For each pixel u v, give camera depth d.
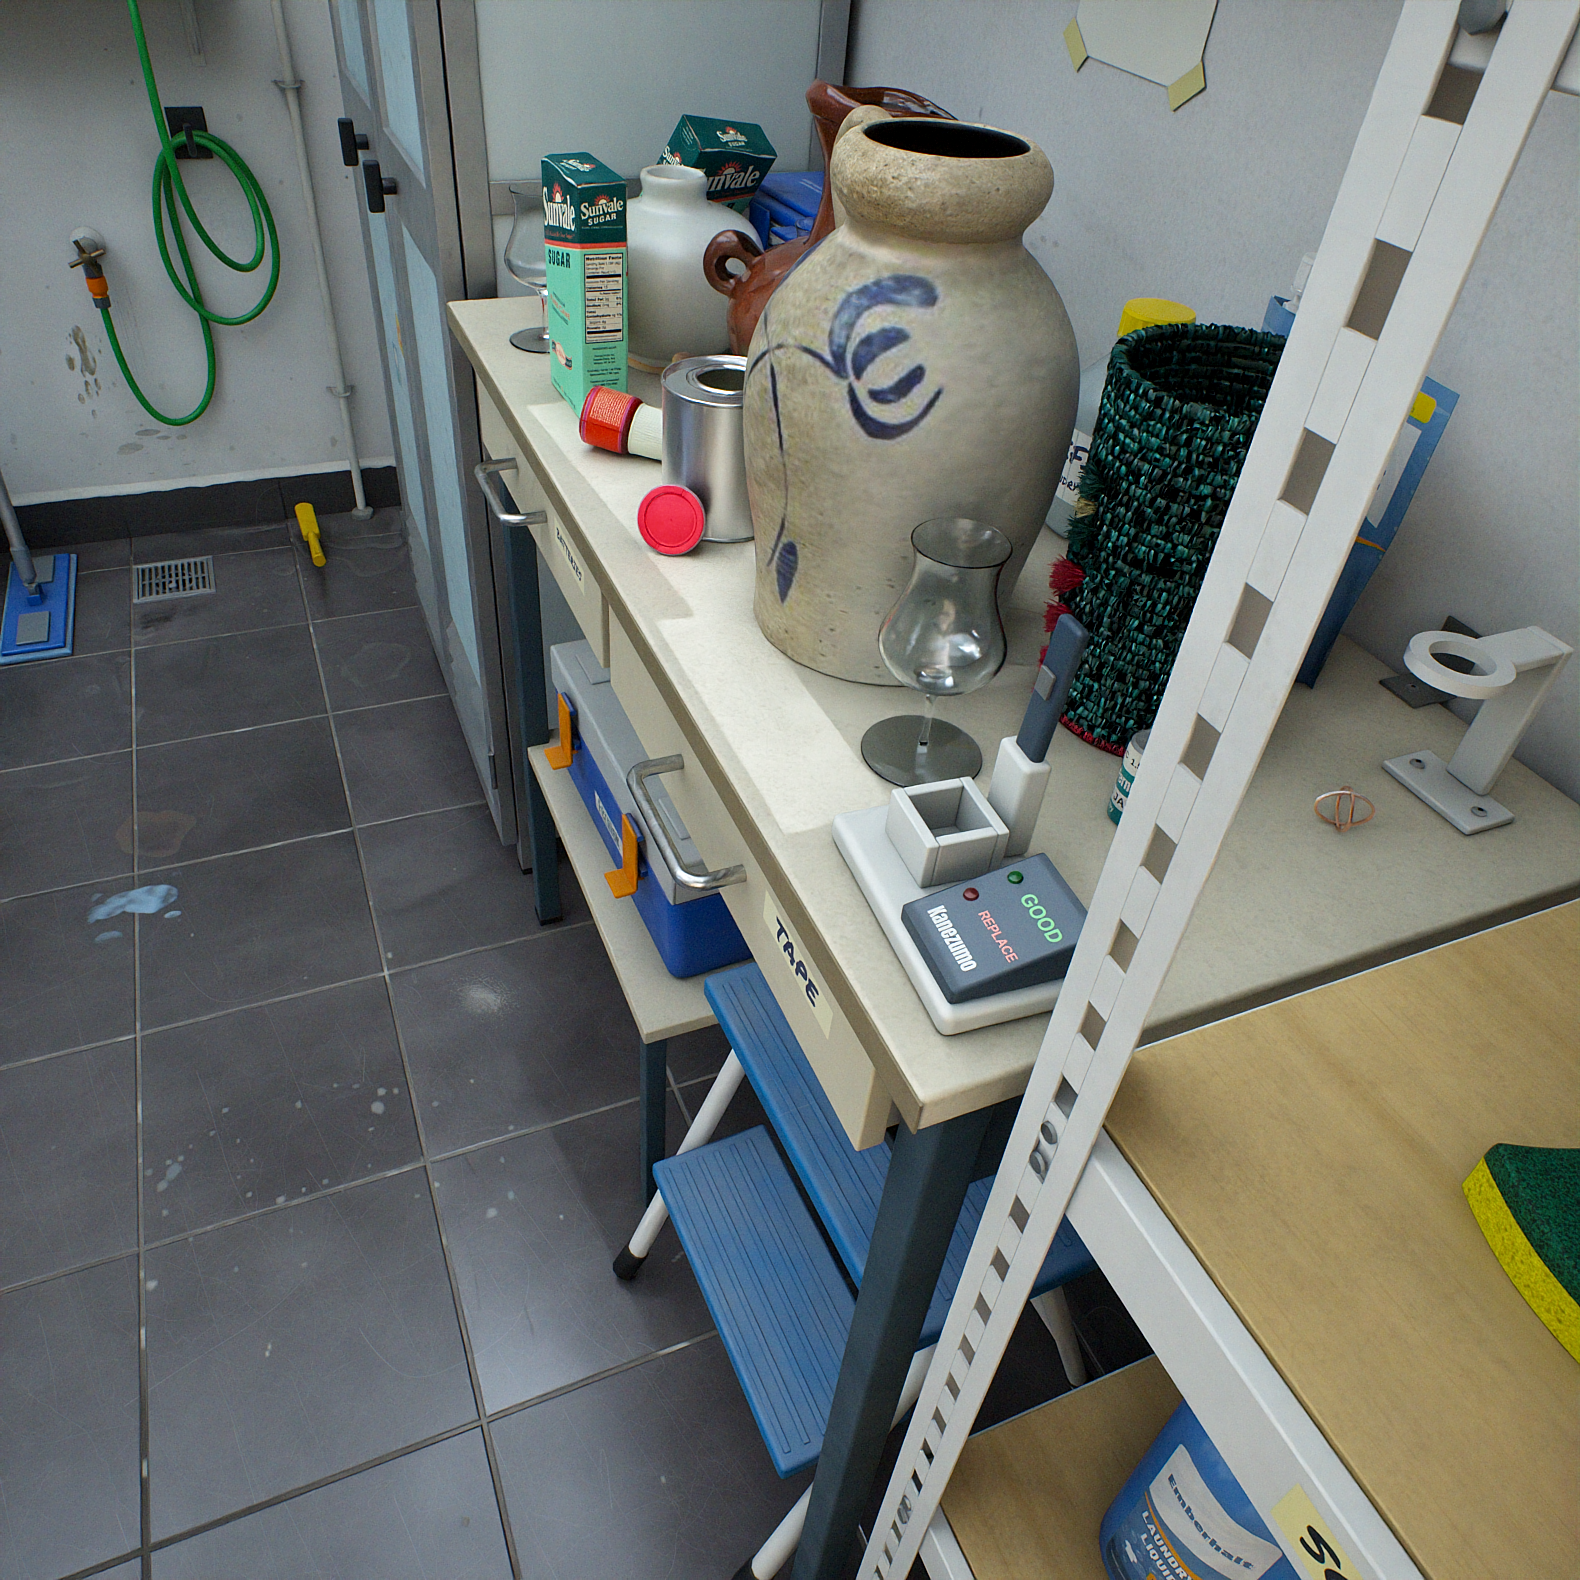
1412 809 0.620
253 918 1.615
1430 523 0.698
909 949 0.501
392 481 2.511
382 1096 1.411
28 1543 1.038
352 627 2.177
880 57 1.149
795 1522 0.969
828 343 0.567
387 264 1.612
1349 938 0.543
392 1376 1.166
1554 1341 0.370
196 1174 1.318
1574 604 0.628
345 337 2.306
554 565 0.967
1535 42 0.201
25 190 1.969
